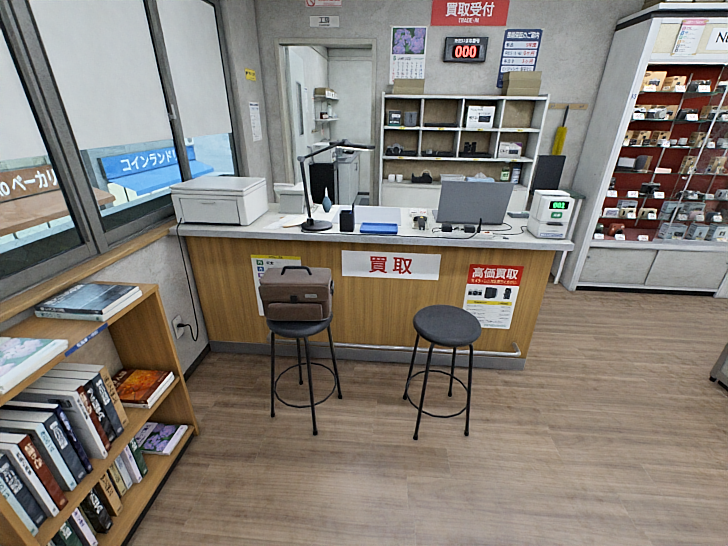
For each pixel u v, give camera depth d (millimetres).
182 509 1396
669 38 2321
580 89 2869
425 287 1983
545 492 1480
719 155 2978
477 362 2186
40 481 951
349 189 5202
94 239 1426
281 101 3071
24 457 904
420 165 3222
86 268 1326
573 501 1448
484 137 3076
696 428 1797
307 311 1496
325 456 1619
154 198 4791
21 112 1134
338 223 1911
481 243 1692
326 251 1931
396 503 1430
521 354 2139
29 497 940
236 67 2515
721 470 1585
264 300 1483
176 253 1904
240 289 2084
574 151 3080
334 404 1907
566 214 1662
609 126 2686
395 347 2044
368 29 2797
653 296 3107
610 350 2383
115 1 1524
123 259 1524
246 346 2271
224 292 2102
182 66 1973
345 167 5044
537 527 1355
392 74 2923
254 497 1443
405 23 2761
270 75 2996
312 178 4697
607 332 2580
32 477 927
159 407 1634
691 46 2320
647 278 3083
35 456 929
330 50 5698
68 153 1288
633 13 2627
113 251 1489
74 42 1339
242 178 2010
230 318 2185
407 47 2830
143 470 1426
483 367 2200
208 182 1885
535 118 2908
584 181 3000
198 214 1821
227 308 2153
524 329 2057
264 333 2217
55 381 1105
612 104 2662
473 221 1910
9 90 1095
